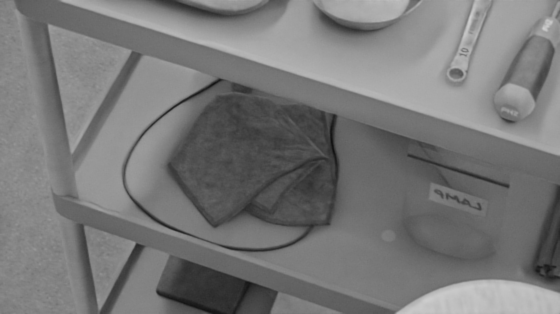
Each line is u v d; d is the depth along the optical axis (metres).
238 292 1.944
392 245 1.638
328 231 1.648
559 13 1.406
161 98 1.747
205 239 1.643
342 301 1.593
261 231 1.648
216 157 1.677
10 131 2.299
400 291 1.606
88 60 2.373
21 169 2.261
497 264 1.624
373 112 1.341
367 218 1.656
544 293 1.255
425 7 1.410
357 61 1.376
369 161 1.698
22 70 2.362
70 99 2.331
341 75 1.367
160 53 1.392
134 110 1.738
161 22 1.402
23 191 2.239
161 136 1.718
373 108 1.337
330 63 1.375
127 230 1.647
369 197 1.671
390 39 1.390
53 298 2.140
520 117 1.324
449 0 1.415
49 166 1.614
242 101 1.693
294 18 1.404
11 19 2.419
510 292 1.256
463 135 1.319
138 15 1.406
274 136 1.680
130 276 1.982
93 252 2.181
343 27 1.398
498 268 1.621
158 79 1.762
